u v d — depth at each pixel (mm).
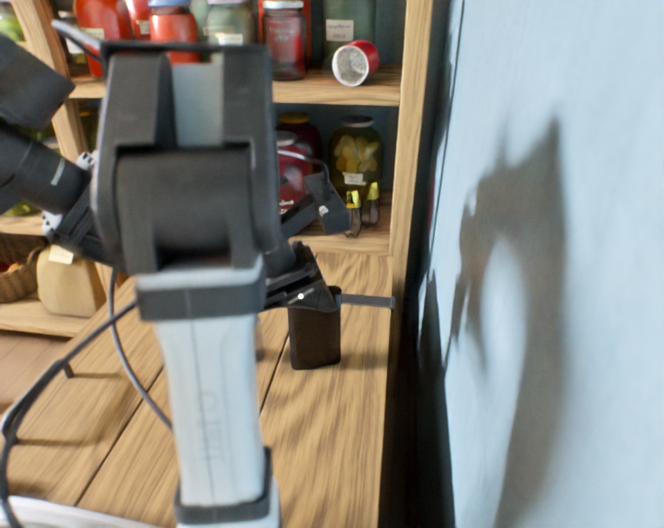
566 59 271
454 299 665
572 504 216
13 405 575
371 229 1174
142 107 247
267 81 259
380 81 995
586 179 232
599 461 194
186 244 246
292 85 955
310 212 548
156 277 244
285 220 553
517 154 374
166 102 269
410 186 982
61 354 716
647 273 169
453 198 766
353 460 558
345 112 1342
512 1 426
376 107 1323
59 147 1126
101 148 236
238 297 250
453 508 546
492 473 376
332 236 1140
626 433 174
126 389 655
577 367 226
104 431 592
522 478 297
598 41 226
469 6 740
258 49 268
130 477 536
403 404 1313
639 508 162
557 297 262
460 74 806
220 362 260
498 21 490
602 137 216
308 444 577
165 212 233
